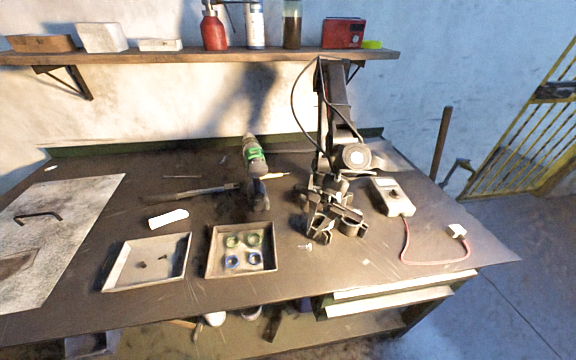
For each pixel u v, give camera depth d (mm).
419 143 1269
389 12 828
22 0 654
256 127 1038
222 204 712
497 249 587
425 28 884
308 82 944
